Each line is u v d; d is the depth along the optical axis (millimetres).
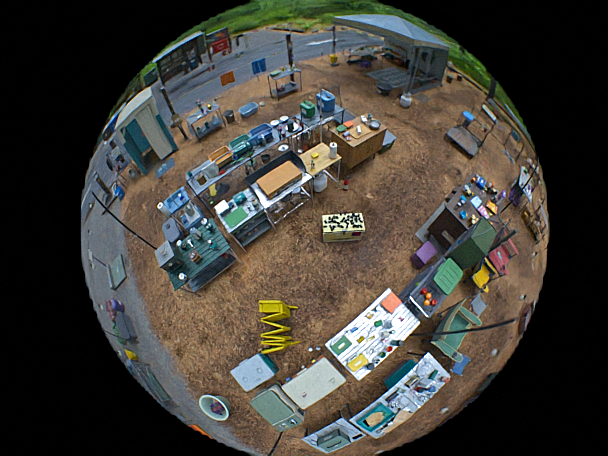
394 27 3813
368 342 2305
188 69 8070
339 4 10146
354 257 3525
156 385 2315
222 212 2948
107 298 3088
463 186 2931
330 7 12069
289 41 4483
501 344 2543
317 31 9451
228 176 4320
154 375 2495
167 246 2575
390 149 4551
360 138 3398
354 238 3591
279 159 3180
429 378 2005
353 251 3569
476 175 2842
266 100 5537
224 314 3151
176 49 5548
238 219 2929
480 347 2649
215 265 3232
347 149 3494
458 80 6907
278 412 1934
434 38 4111
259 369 2428
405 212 3857
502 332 2668
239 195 3010
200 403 2137
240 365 2427
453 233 2928
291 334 3027
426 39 3799
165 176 4462
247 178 3019
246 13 11500
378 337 2324
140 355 2643
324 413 2438
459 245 2261
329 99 3685
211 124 4930
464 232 2550
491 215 2699
